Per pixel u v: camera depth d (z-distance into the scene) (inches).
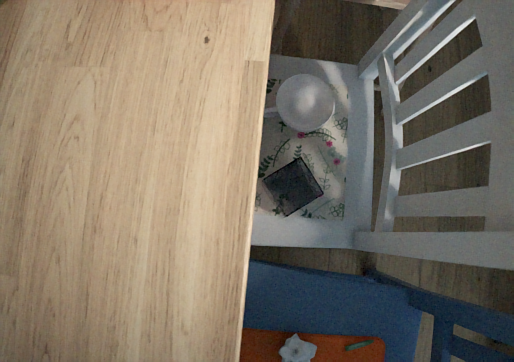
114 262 15.22
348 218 26.60
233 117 16.21
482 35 14.09
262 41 16.80
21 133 16.20
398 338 25.12
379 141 45.89
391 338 25.13
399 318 25.36
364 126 27.70
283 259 43.65
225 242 15.35
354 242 25.95
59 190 15.74
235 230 15.43
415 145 20.10
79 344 14.61
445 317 20.64
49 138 16.14
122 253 15.28
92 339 14.66
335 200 26.80
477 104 46.71
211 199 15.64
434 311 21.98
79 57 16.80
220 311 14.88
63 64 16.76
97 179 15.81
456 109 46.59
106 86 16.52
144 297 14.98
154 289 15.04
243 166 15.86
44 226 15.47
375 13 48.92
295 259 43.64
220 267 15.18
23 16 17.30
